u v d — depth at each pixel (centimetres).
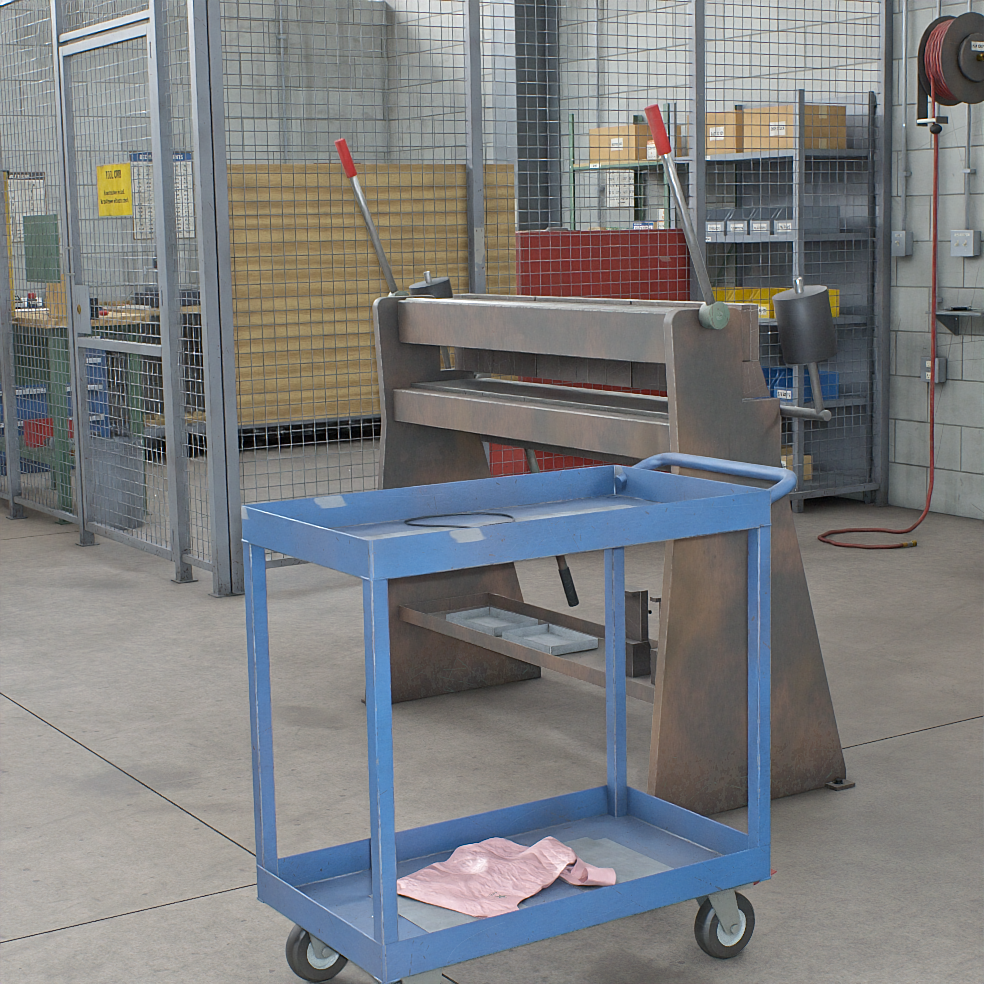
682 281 779.5
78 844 401.2
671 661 400.7
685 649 402.5
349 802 426.8
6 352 855.7
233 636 604.9
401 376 504.2
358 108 1192.0
